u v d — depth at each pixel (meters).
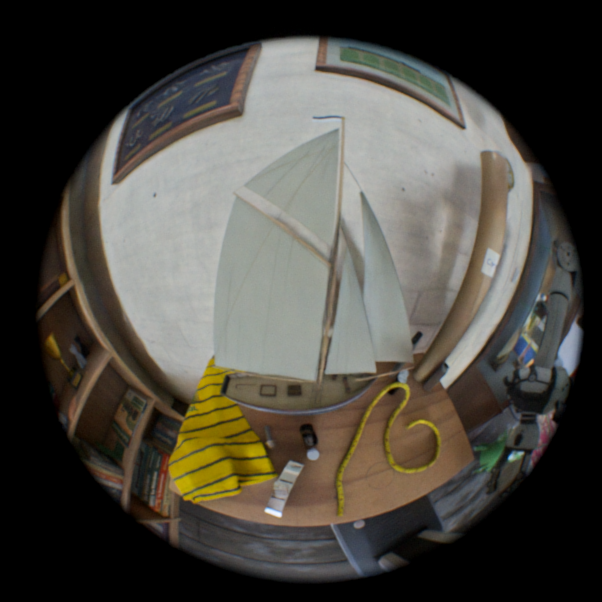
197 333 0.400
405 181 0.198
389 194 0.218
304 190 0.120
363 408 0.304
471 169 0.128
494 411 0.323
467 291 0.207
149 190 0.155
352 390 0.264
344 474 0.176
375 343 0.240
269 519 0.085
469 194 0.176
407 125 0.112
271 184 0.116
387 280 0.179
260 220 0.138
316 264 0.157
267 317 0.210
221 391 0.230
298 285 0.178
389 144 0.154
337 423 0.275
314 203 0.125
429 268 0.304
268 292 0.189
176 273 0.289
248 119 0.119
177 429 0.540
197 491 0.084
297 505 0.119
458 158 0.125
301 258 0.158
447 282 0.323
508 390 0.098
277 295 0.190
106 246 0.182
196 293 0.324
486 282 0.165
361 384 0.272
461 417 0.578
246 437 0.231
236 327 0.210
